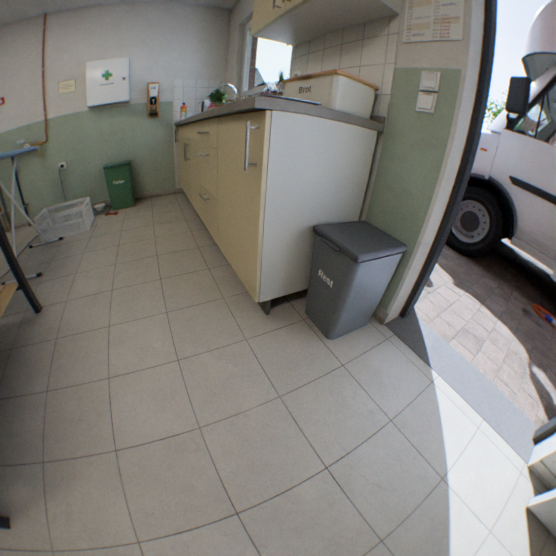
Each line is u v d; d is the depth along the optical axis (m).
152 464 0.501
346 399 0.765
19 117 1.218
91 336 0.855
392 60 0.653
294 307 1.174
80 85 1.445
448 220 0.822
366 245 0.795
